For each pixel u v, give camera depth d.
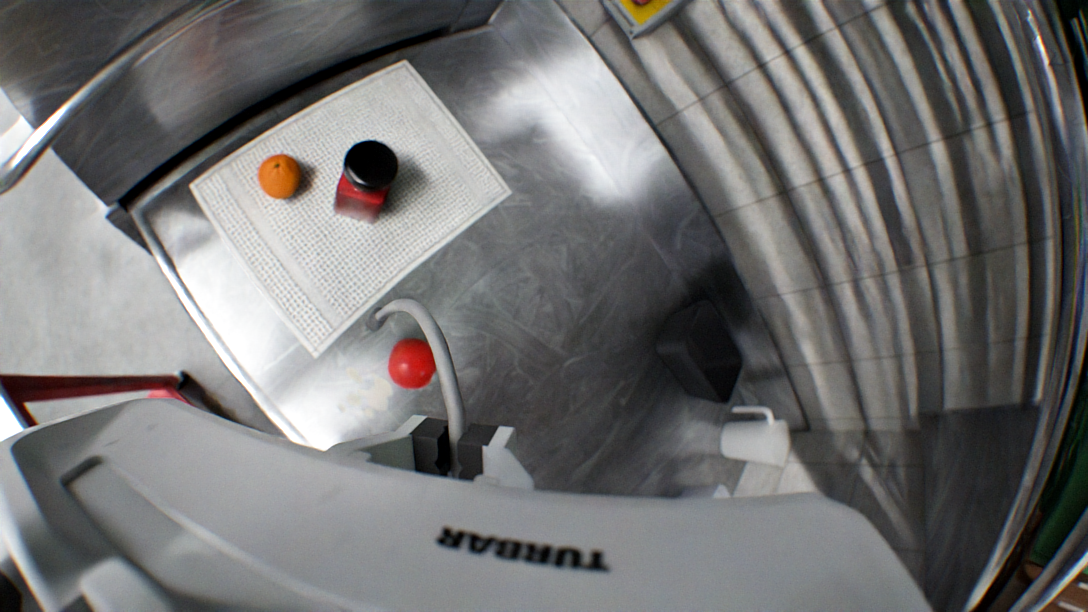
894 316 0.537
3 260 0.391
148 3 0.134
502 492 0.070
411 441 0.108
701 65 0.507
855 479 0.654
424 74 0.552
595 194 0.720
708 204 0.672
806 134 0.474
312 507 0.056
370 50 0.493
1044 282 0.282
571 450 0.603
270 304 0.393
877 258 0.507
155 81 0.209
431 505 0.063
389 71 0.515
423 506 0.062
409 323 0.493
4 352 0.380
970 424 0.472
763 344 0.771
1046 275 0.275
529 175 0.640
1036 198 0.248
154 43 0.153
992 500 0.334
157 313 0.836
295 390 0.396
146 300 0.814
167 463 0.053
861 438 0.720
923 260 0.446
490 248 0.579
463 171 0.568
